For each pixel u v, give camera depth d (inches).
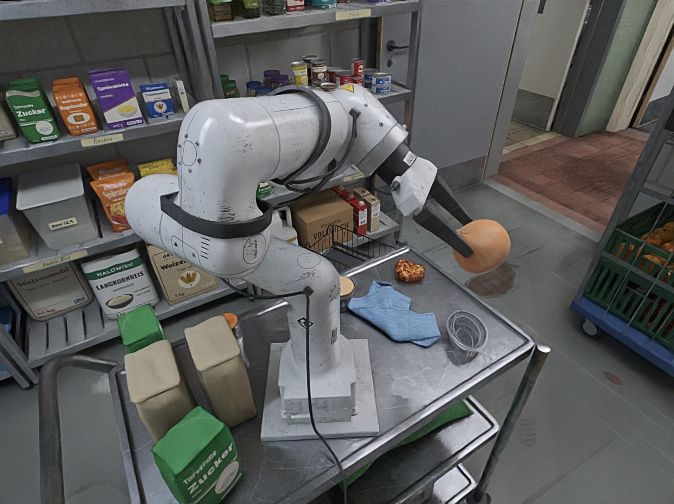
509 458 57.15
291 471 24.36
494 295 82.88
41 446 22.18
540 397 64.44
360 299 35.64
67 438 61.68
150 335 25.86
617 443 58.42
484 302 34.55
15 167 66.39
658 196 55.25
